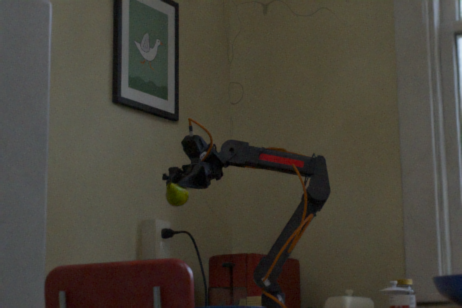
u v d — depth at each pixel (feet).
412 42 9.737
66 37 8.651
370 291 9.617
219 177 8.120
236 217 10.598
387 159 9.744
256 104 10.692
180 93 10.063
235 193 10.654
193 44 10.376
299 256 10.104
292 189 10.276
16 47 4.602
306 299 9.981
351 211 9.865
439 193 9.398
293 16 10.615
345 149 10.014
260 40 10.799
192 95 10.248
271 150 8.463
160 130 9.690
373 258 9.655
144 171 9.391
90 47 8.917
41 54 4.743
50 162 8.290
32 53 4.690
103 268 6.960
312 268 10.001
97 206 8.742
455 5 9.944
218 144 10.568
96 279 6.986
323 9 10.424
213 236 10.279
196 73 10.361
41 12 4.778
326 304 8.991
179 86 10.062
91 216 8.658
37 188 4.612
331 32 10.326
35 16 4.738
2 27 4.540
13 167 4.495
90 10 8.979
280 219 10.296
